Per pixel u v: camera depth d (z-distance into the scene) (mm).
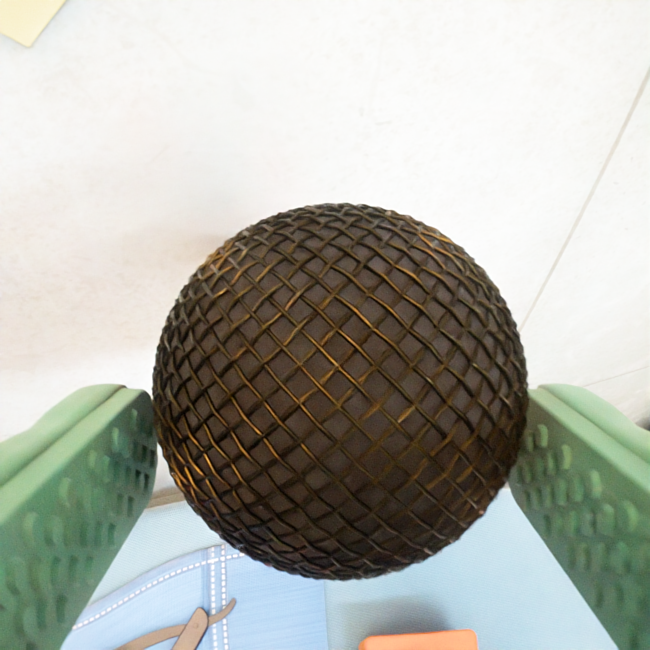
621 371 480
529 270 306
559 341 391
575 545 68
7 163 172
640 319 401
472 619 356
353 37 171
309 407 66
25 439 64
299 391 67
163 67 162
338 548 72
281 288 71
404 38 175
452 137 215
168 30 153
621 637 53
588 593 61
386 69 183
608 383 496
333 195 224
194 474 76
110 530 72
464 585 367
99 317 245
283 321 69
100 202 196
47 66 151
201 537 379
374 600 362
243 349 69
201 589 359
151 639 339
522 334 366
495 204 254
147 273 232
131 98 168
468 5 170
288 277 71
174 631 342
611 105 220
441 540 76
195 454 74
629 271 338
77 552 62
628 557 54
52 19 141
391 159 216
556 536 73
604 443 65
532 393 87
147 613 350
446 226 257
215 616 347
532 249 290
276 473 68
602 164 249
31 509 52
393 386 66
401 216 84
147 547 374
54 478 57
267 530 71
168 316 84
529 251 291
